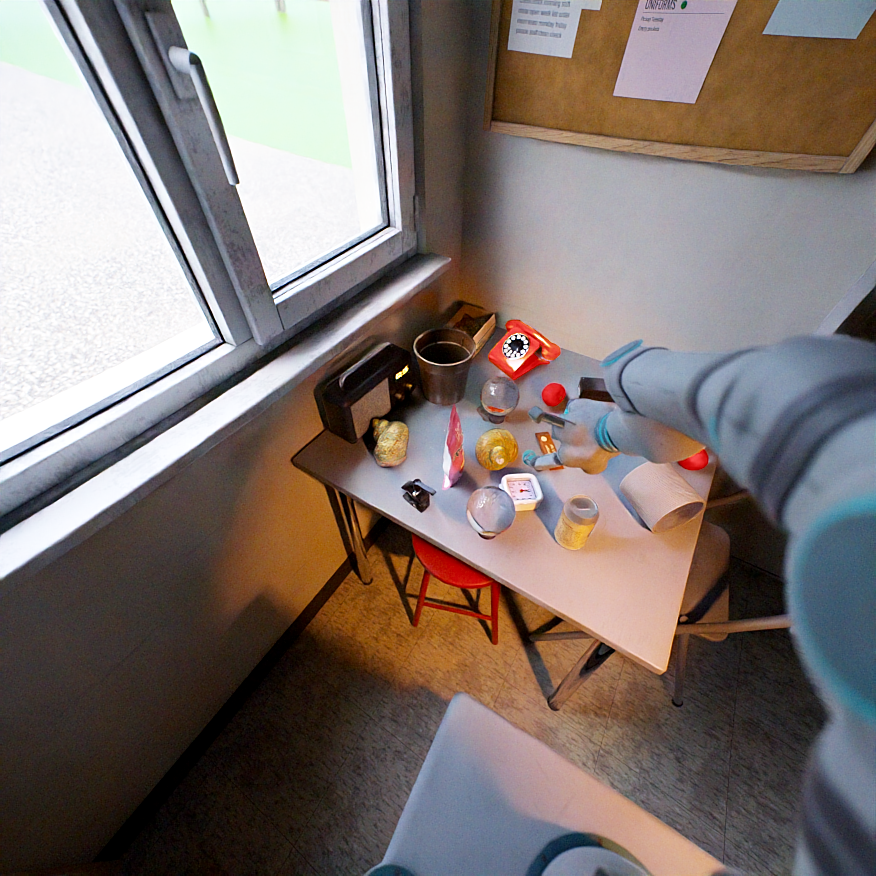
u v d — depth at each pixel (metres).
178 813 1.197
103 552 0.747
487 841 0.478
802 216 0.927
